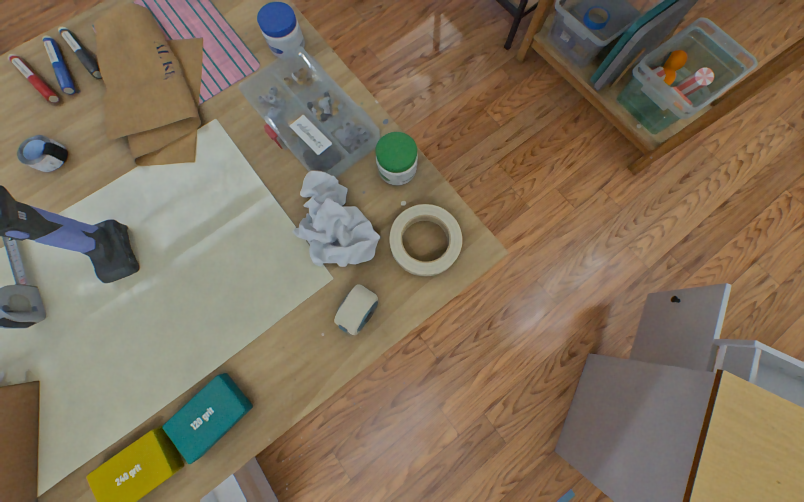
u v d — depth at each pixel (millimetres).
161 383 476
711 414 726
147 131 560
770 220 1433
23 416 447
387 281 511
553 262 1392
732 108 1037
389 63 1634
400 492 1192
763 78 934
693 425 762
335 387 475
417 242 526
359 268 516
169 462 433
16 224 368
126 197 545
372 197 545
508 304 1351
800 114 1558
